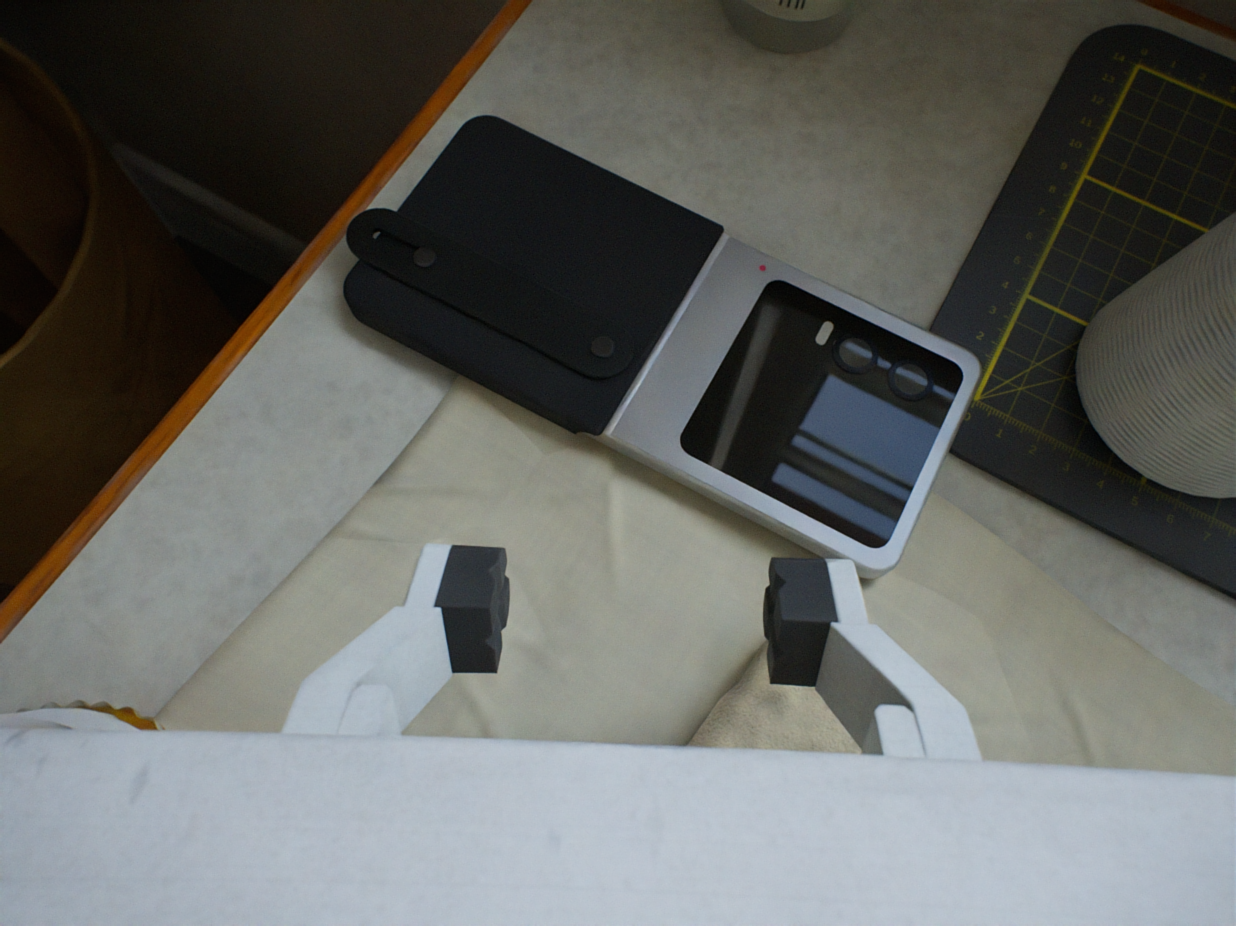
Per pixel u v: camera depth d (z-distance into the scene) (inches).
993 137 11.22
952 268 10.55
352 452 9.26
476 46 11.13
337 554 8.87
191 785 4.33
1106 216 10.78
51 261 21.00
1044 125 11.17
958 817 4.29
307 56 24.95
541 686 8.59
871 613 9.07
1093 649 9.11
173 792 4.30
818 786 4.39
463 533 9.03
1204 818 4.34
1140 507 9.56
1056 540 9.51
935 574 9.26
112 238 21.24
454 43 21.13
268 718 8.33
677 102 11.06
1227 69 11.64
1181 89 11.49
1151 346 8.58
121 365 22.42
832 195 10.77
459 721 8.43
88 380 21.54
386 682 5.48
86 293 20.44
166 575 8.72
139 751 4.49
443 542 8.99
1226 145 11.24
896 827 4.24
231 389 9.40
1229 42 11.96
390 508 9.06
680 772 4.44
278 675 8.46
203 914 3.88
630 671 8.70
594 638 8.78
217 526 8.91
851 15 11.71
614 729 8.51
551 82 11.02
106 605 8.59
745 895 3.98
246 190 35.78
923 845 4.18
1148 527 9.50
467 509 9.12
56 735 4.59
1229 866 4.17
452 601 5.77
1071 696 8.94
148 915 3.88
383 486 9.13
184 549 8.81
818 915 3.92
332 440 9.29
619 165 10.69
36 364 19.90
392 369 9.60
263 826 4.18
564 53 11.18
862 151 11.02
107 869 4.03
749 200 10.66
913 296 10.39
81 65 33.52
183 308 25.02
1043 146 11.06
